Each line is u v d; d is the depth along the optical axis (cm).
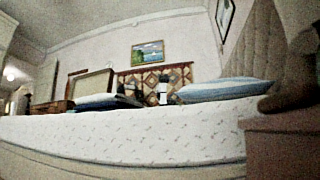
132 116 44.7
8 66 282.7
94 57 241.5
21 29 177.6
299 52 31.2
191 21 226.4
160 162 39.9
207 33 216.7
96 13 210.2
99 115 47.1
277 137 16.5
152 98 205.4
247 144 28.7
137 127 43.3
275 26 48.0
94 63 238.2
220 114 40.5
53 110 71.5
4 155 52.3
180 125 41.5
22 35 194.1
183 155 39.4
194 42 216.2
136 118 44.0
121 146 42.7
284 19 25.9
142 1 203.7
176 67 210.6
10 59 254.1
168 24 231.6
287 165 13.4
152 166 40.9
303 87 14.5
